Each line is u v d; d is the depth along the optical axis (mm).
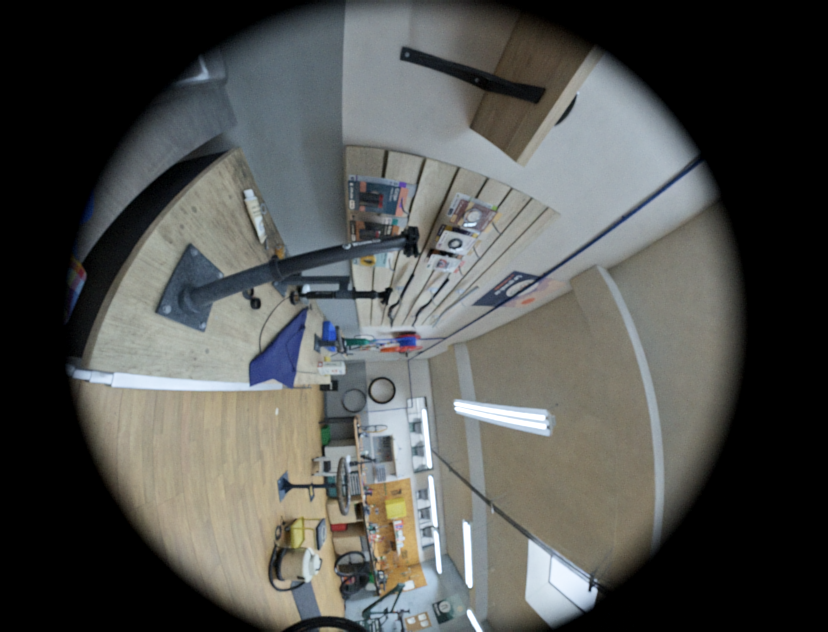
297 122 209
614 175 273
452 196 433
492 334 2257
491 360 2268
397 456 3594
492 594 1053
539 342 1510
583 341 1058
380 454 3602
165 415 425
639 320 644
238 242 294
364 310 1185
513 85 110
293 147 257
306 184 355
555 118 107
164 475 308
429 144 300
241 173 242
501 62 117
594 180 314
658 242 471
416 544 2746
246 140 203
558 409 1224
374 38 95
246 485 843
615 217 425
